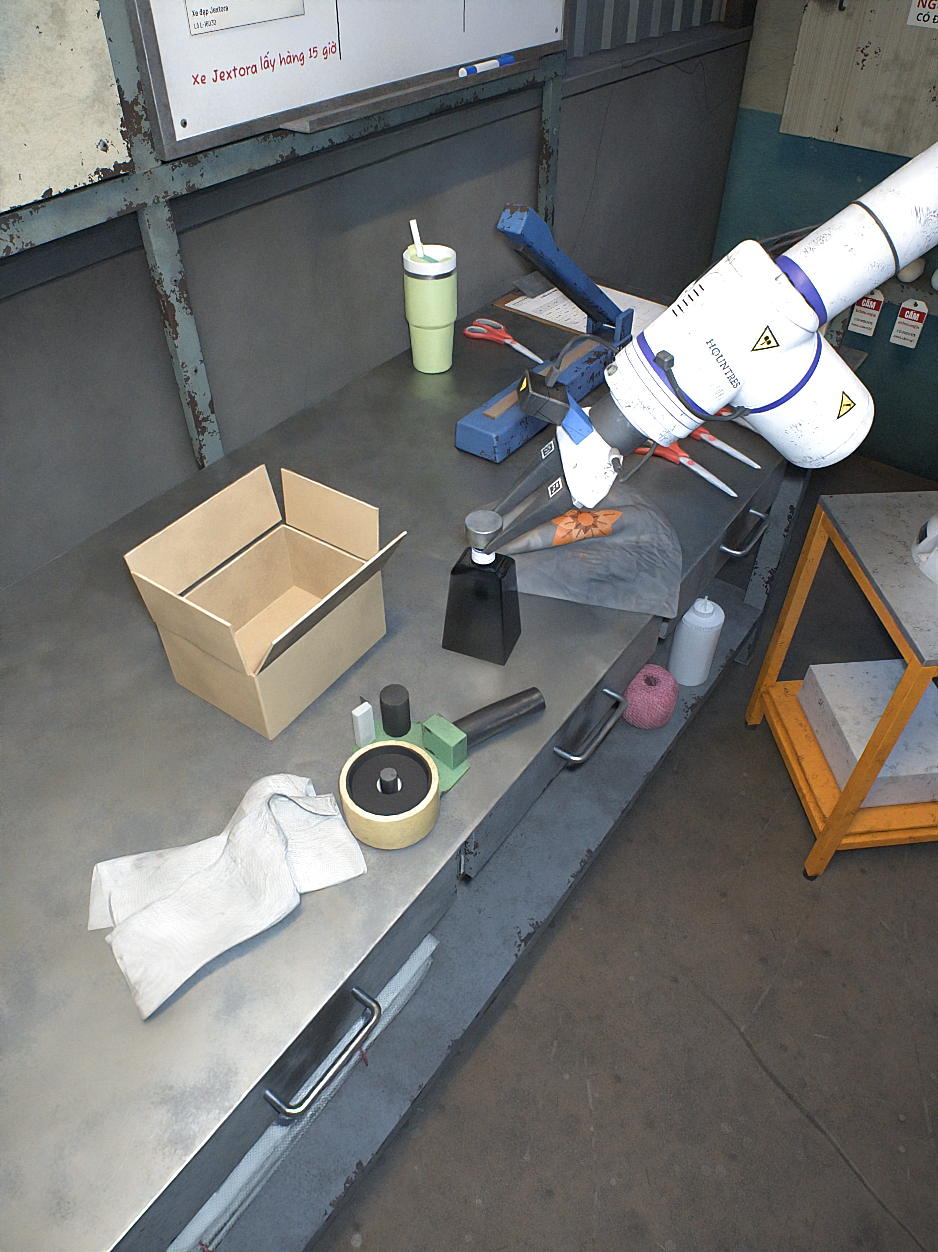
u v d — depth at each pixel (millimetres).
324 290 1368
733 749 1891
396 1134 1205
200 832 817
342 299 1411
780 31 2209
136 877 771
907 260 840
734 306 688
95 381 1097
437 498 1217
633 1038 1437
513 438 1280
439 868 790
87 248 1005
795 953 1545
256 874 748
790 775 1704
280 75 1065
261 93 1054
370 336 1508
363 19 1132
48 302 998
